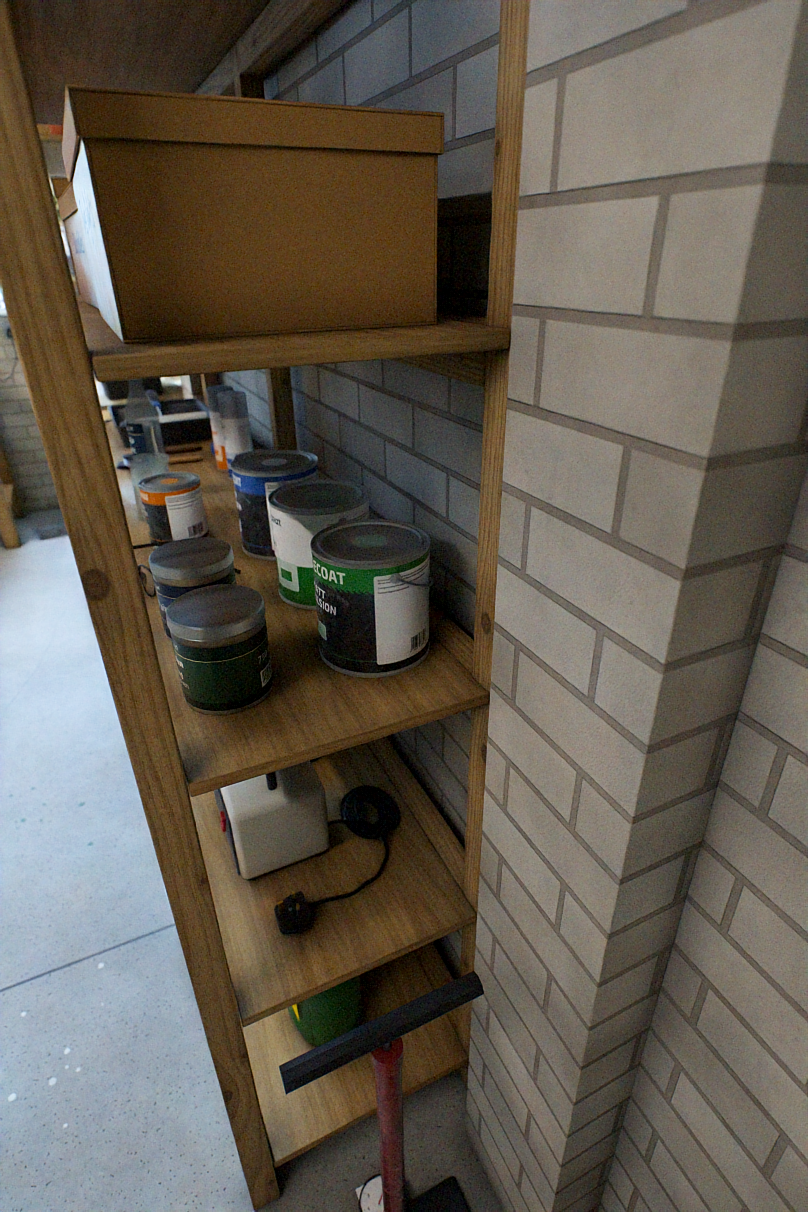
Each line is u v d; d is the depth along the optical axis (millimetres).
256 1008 870
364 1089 1130
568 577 548
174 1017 1356
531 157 481
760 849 552
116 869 1688
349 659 821
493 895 833
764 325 373
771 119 321
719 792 580
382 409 1069
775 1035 582
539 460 550
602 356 459
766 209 339
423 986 1287
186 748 713
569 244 464
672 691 487
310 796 1014
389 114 549
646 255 406
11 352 3733
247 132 512
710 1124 692
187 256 533
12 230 422
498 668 693
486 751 842
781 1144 604
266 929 972
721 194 353
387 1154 841
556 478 535
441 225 792
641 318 420
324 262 580
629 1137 850
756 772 539
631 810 539
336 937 958
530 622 617
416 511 1034
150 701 606
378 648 808
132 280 524
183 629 713
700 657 484
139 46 1148
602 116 414
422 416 946
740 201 344
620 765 539
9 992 1408
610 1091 786
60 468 492
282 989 892
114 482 513
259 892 1028
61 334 457
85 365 471
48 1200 1095
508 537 620
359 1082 1139
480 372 666
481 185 704
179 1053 1294
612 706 532
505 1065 922
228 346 514
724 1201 699
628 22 382
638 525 462
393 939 954
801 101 321
